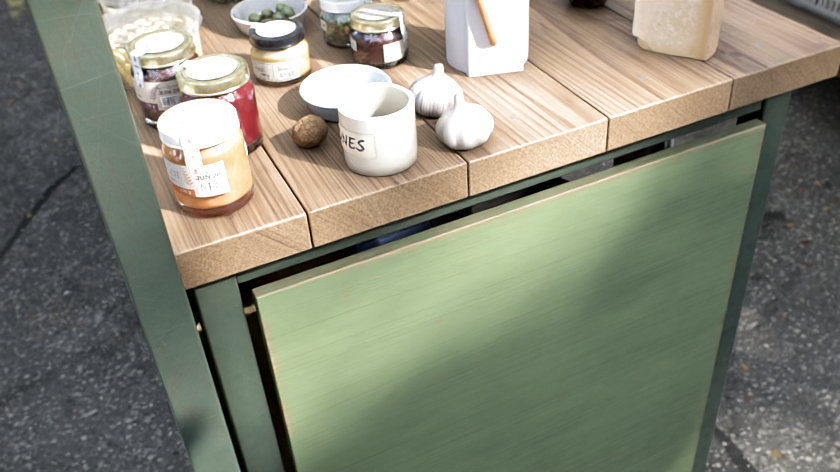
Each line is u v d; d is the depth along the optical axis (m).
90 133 0.568
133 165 0.594
